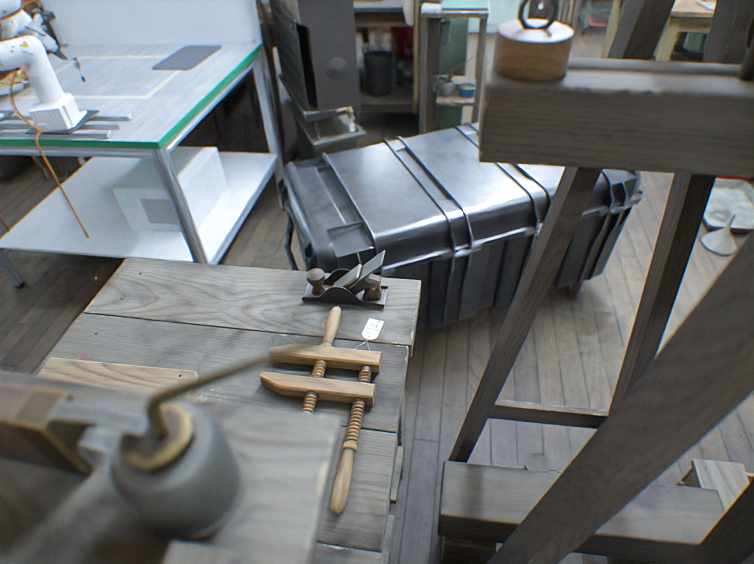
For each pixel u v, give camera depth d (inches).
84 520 13.13
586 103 18.41
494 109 19.17
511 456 60.63
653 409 15.92
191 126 68.11
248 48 85.90
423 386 68.92
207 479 11.65
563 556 23.90
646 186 103.91
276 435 14.92
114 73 80.15
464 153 69.63
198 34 88.86
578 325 75.94
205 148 87.13
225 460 12.40
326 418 15.29
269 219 100.34
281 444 14.69
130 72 80.01
